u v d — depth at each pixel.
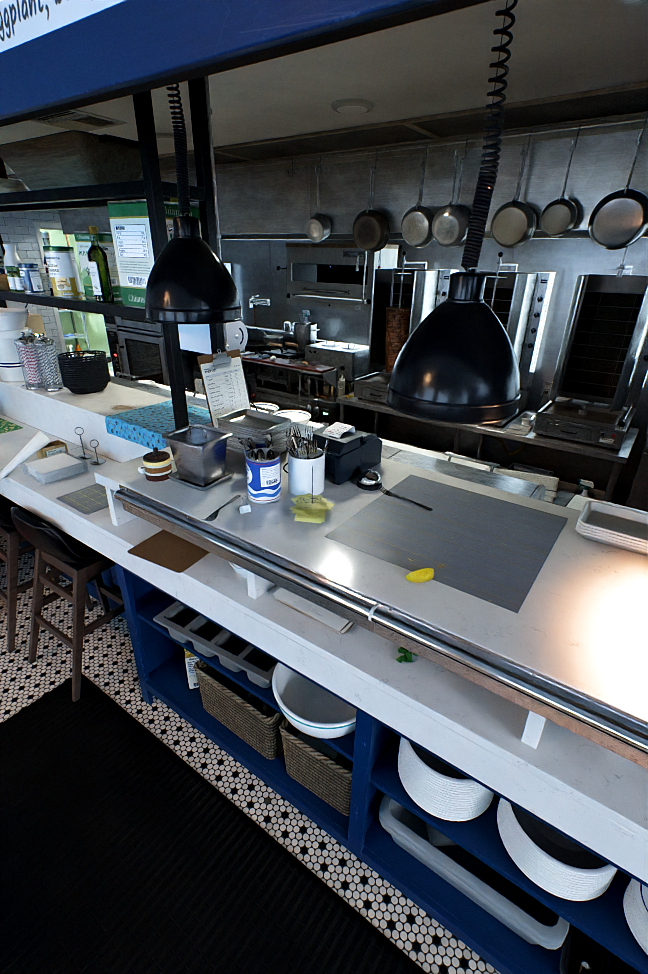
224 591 1.383
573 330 3.346
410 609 1.011
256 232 3.408
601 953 1.287
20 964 1.349
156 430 1.961
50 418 2.475
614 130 2.119
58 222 5.610
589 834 0.908
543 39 1.409
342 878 1.543
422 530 1.303
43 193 1.868
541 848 1.102
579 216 2.298
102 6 0.630
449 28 1.348
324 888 1.513
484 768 1.008
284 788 1.655
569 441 3.169
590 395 3.423
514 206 2.324
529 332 3.508
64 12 0.672
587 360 3.364
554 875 1.088
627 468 3.676
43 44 0.701
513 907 1.244
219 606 1.410
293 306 4.965
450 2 0.421
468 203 2.555
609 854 0.897
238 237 4.858
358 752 1.314
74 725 2.011
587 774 0.914
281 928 1.424
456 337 0.884
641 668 0.879
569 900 1.121
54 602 2.715
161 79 0.621
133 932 1.412
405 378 0.940
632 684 0.845
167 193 1.572
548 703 0.845
